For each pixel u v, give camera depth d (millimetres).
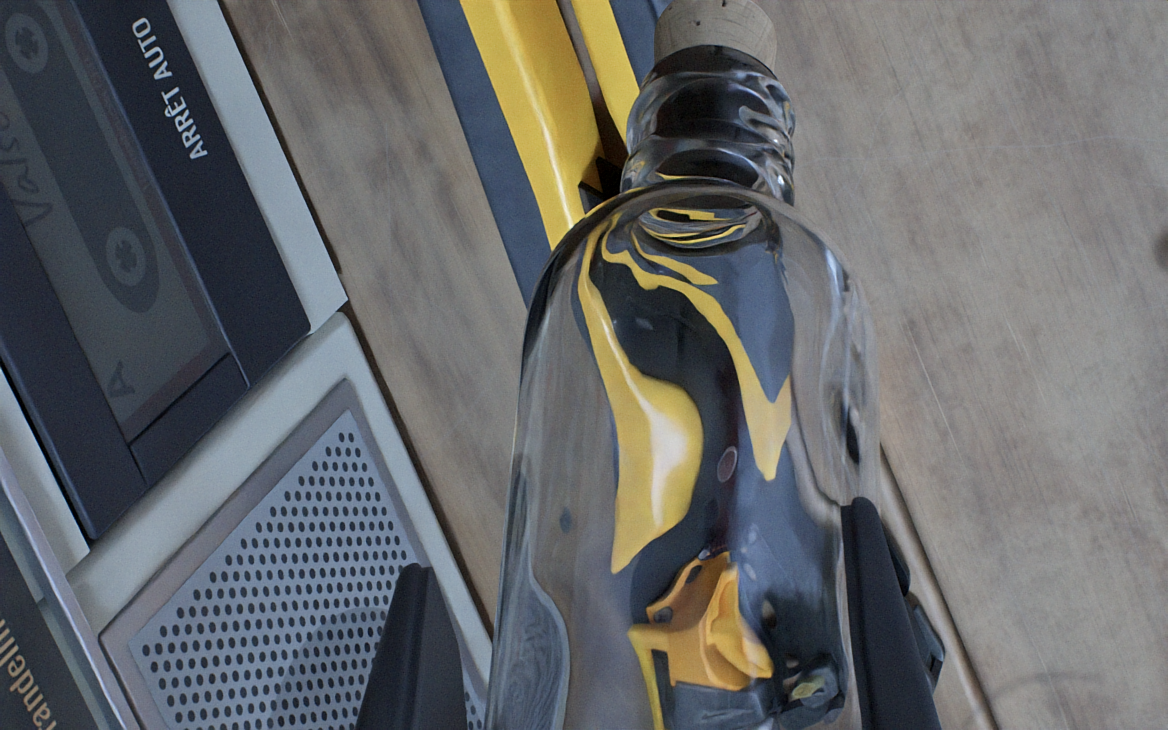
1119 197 357
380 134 430
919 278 383
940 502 401
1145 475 377
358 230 444
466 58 377
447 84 382
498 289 432
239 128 427
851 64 372
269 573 402
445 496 464
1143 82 347
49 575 350
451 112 419
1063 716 407
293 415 421
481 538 464
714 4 211
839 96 375
